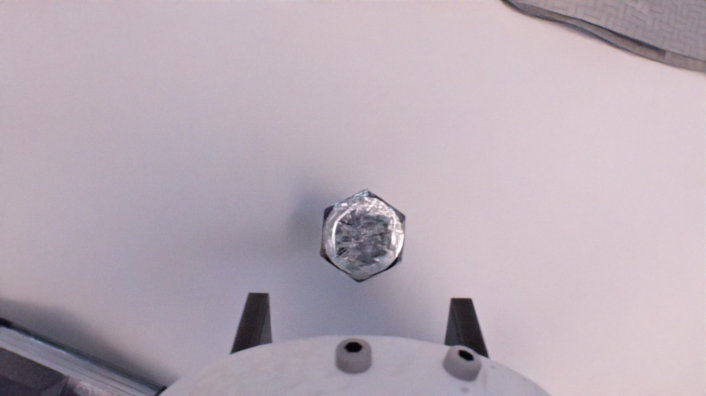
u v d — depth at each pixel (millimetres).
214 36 176
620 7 170
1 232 174
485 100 178
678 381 178
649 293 178
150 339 174
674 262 179
